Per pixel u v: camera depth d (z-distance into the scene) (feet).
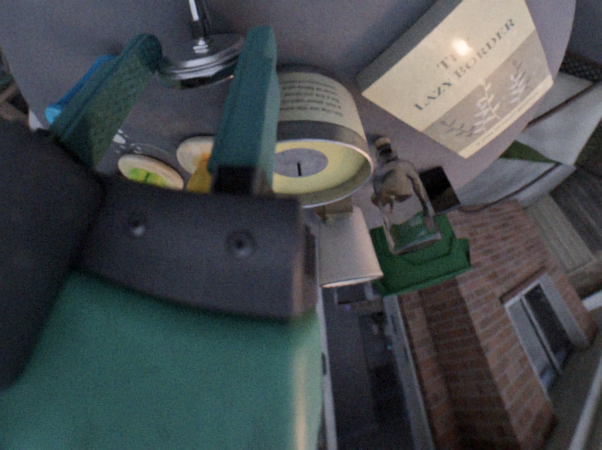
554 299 3.388
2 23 0.449
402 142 0.698
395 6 0.498
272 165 0.218
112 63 0.303
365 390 3.593
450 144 0.644
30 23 0.457
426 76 0.507
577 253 6.146
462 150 0.674
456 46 0.481
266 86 0.256
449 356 2.399
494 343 2.180
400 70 0.493
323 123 0.388
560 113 1.306
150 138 0.634
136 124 0.607
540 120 1.028
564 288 3.622
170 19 0.478
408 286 2.608
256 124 0.210
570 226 7.460
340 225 0.773
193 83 0.320
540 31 0.569
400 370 2.494
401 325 3.479
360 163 0.448
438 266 2.723
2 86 3.159
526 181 7.302
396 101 0.531
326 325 6.209
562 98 1.297
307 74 0.504
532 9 0.533
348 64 0.548
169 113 0.588
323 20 0.500
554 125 1.375
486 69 0.521
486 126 0.631
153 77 0.537
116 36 0.487
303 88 0.461
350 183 0.463
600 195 6.995
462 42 0.478
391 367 4.970
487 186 6.401
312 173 0.462
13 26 0.456
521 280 3.989
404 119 0.562
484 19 0.459
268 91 0.256
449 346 2.607
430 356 2.569
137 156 0.648
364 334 6.066
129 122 0.604
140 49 0.353
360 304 5.145
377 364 4.707
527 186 1.606
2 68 2.988
